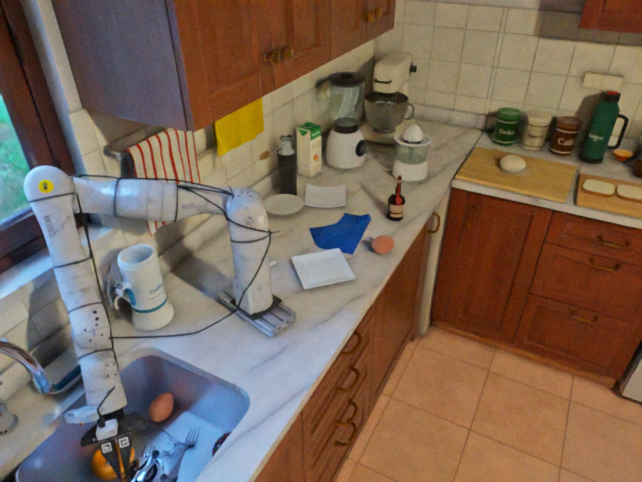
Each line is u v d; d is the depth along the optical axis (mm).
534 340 2248
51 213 1003
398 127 2363
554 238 1949
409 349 2437
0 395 1106
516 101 2298
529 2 2080
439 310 2420
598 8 1710
